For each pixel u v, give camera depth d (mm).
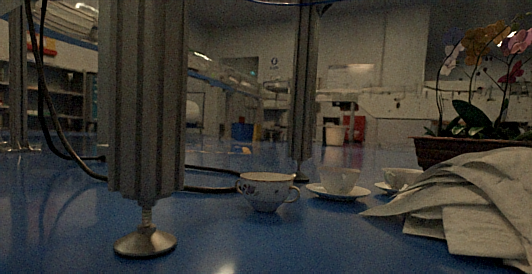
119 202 558
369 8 6584
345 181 625
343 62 7028
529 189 379
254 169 1134
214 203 587
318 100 5415
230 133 4441
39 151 1340
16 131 1286
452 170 495
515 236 363
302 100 891
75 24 2153
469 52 1231
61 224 423
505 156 432
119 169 338
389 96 4862
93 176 748
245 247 375
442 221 468
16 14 1252
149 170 313
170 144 339
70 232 395
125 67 317
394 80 6578
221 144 2828
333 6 6579
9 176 749
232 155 1694
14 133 1299
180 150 356
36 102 4526
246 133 4713
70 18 2311
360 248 392
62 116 4457
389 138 4898
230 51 8168
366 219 531
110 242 369
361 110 6923
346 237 432
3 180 698
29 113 4050
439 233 447
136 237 341
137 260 324
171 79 332
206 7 6997
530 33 983
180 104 352
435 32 7838
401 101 4797
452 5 6226
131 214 487
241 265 325
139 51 316
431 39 8401
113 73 324
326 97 5353
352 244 405
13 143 1307
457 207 435
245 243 389
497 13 6496
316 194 727
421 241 431
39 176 770
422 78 6370
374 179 1036
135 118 315
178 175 358
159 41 322
